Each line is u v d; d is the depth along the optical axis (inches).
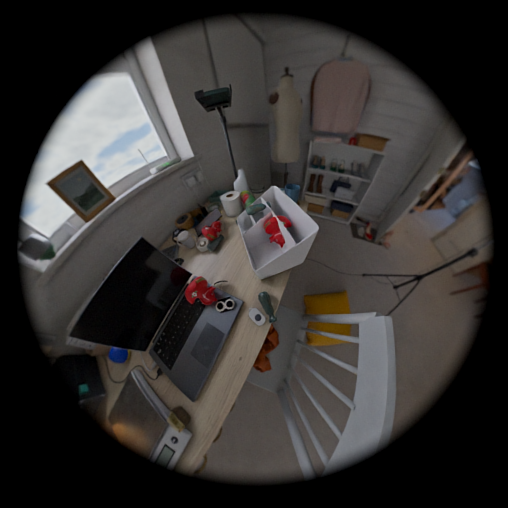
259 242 16.39
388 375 2.91
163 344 9.06
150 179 14.13
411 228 45.31
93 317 4.94
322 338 24.90
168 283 11.58
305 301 33.76
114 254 12.66
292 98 20.44
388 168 31.30
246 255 16.23
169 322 10.68
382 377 3.12
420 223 46.27
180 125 14.91
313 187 55.72
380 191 40.44
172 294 11.94
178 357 8.33
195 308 11.65
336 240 49.12
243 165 38.35
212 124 20.29
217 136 23.31
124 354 7.59
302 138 41.64
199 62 9.08
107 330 5.69
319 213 59.77
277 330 18.22
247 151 37.07
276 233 12.18
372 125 23.69
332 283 37.56
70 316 6.36
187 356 8.44
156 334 9.72
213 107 7.65
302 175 57.26
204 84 12.94
